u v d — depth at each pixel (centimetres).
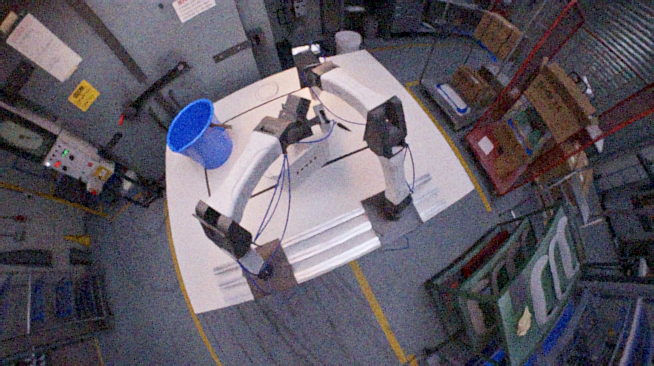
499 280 84.1
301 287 138.9
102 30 24.3
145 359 96.7
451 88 179.0
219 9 58.4
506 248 90.4
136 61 51.2
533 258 53.9
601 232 110.0
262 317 130.6
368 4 211.5
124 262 140.6
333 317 130.3
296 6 167.2
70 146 45.7
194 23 57.4
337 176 84.2
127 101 64.8
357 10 169.9
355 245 74.9
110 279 130.0
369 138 45.1
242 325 127.5
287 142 41.5
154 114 89.4
